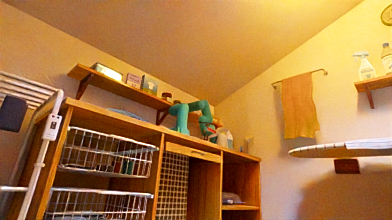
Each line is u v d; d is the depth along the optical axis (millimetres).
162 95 1959
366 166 1459
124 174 1072
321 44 1920
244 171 2044
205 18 1626
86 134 1398
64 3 1346
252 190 1933
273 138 1969
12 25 1285
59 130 887
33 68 1317
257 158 1934
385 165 1398
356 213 1424
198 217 1564
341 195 1504
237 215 1960
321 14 1809
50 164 829
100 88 1605
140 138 1373
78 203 1290
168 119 2032
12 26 1284
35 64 1329
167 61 1890
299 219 1635
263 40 1913
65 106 915
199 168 1696
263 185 1903
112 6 1418
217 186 1531
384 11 1641
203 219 1529
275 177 1852
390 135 1424
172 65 1939
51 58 1401
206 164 1660
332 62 1810
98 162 1462
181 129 1466
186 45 1792
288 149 1847
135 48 1716
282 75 2095
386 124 1454
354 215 1428
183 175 1488
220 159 1561
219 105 2548
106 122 1103
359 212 1416
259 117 2133
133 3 1430
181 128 1468
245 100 2311
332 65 1802
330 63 1818
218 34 1767
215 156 1527
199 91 2310
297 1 1664
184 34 1703
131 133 1289
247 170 2026
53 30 1445
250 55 2030
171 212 1356
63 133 865
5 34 1252
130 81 1681
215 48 1879
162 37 1685
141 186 1216
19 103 1074
